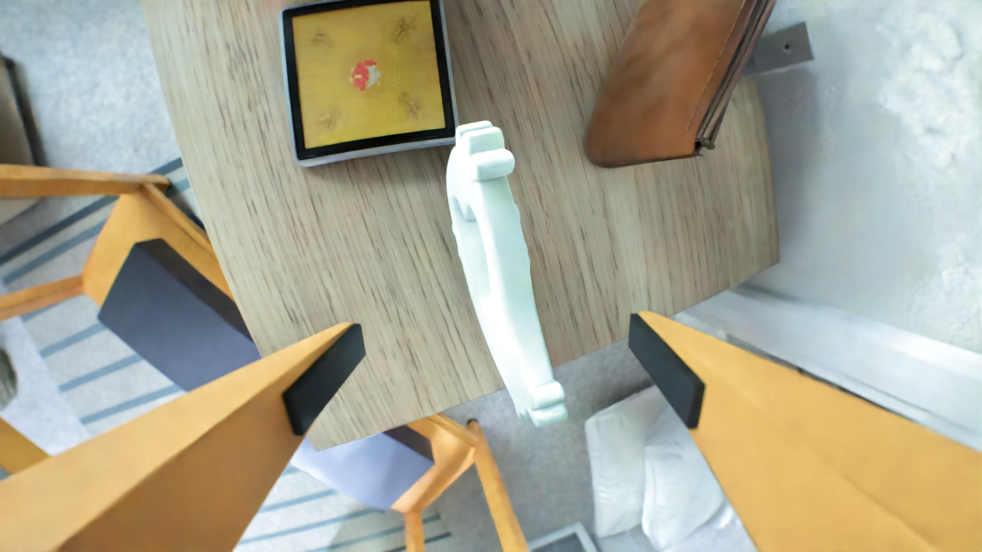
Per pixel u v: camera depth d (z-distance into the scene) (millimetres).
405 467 825
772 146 225
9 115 559
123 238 660
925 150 126
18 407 779
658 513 1007
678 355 57
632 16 173
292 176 159
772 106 211
